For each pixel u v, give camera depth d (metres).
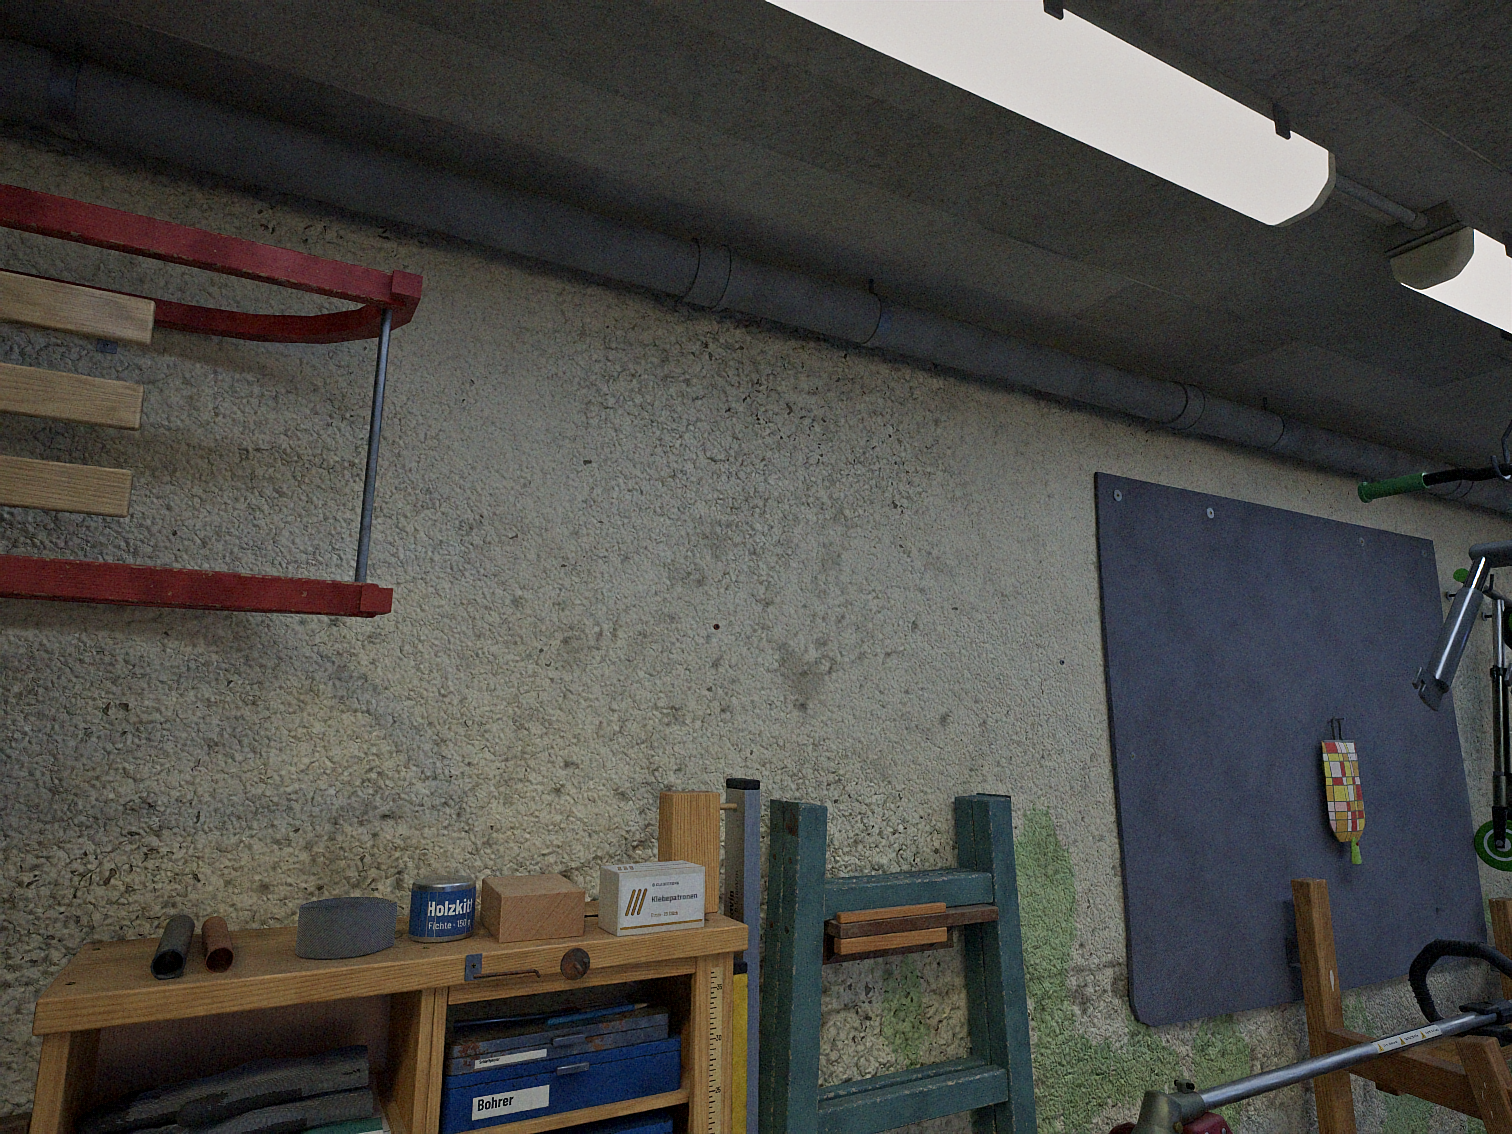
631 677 1.178
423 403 1.106
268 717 0.971
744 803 1.065
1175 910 1.569
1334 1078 1.602
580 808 1.115
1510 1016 1.653
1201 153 0.932
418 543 1.075
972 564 1.496
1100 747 1.567
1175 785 1.624
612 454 1.215
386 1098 0.888
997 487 1.549
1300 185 0.998
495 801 1.070
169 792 0.917
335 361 1.065
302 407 1.039
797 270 1.360
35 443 0.912
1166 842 1.589
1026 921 1.425
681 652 1.217
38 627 0.889
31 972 0.844
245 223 1.042
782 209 1.203
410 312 0.886
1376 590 2.058
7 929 0.841
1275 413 1.817
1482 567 1.397
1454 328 1.534
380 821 1.009
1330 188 1.017
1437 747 2.070
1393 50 0.916
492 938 0.894
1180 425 1.693
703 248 1.200
